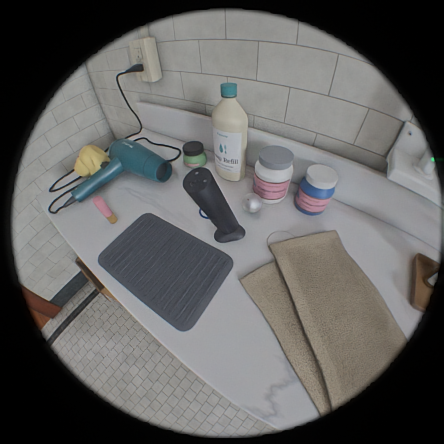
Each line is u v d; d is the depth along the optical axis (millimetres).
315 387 218
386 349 231
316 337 253
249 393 223
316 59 282
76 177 520
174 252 354
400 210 346
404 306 275
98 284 1004
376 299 272
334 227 383
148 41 400
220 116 362
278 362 245
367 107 288
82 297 1131
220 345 261
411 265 320
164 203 438
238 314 287
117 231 392
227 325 278
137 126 747
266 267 328
